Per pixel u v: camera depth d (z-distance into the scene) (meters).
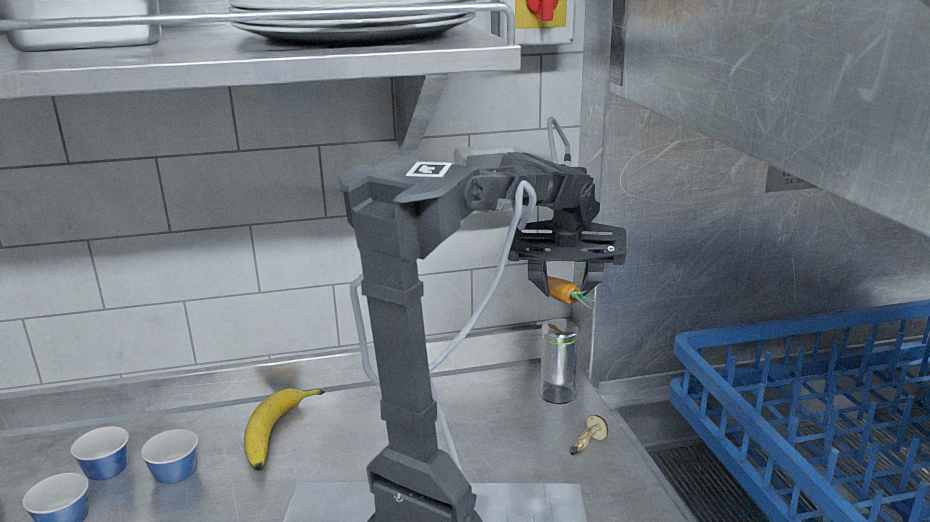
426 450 0.647
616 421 1.048
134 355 1.060
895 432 0.992
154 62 0.631
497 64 0.689
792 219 1.113
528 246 0.936
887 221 1.155
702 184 1.054
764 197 1.086
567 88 1.047
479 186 0.577
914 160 0.489
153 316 1.043
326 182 1.023
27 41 0.699
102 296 1.016
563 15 0.933
